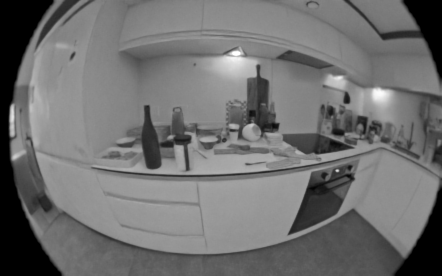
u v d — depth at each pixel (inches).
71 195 18.45
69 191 18.08
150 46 28.31
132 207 21.38
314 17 26.81
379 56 27.12
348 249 21.56
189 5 23.08
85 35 11.28
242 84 43.77
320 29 28.05
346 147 30.91
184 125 44.04
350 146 31.56
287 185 24.36
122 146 25.87
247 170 22.03
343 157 24.71
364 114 53.52
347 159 26.94
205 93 42.97
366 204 31.62
